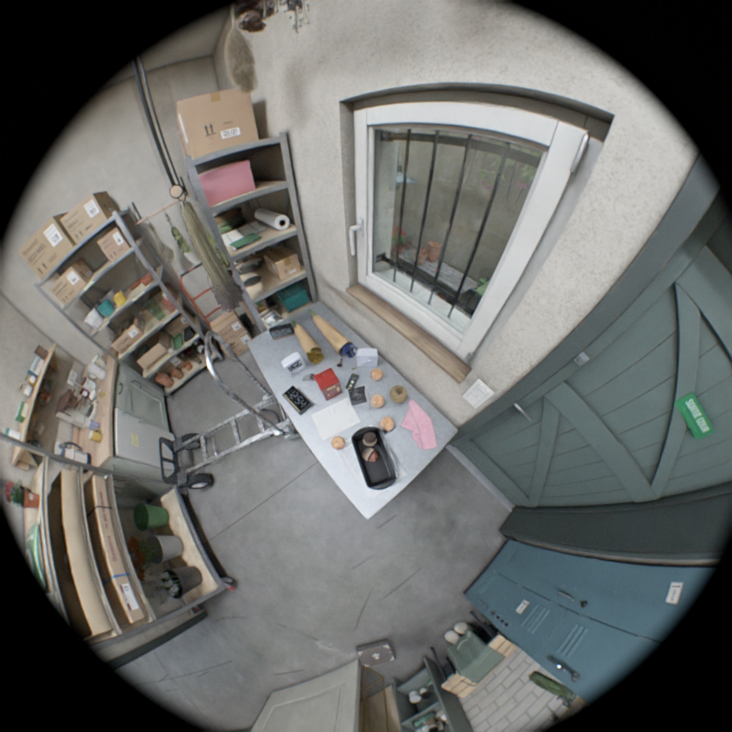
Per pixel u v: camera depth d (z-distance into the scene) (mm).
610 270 204
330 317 1345
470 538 1284
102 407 827
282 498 1446
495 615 609
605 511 550
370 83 229
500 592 755
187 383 1973
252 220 1163
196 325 1801
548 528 852
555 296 330
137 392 1305
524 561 846
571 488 779
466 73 124
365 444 874
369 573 1157
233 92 297
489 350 578
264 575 1071
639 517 339
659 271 119
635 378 356
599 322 263
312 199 765
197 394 1905
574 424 631
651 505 310
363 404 1023
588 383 528
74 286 499
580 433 633
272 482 1509
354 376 1099
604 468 558
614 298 215
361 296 978
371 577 1138
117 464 741
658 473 298
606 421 503
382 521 1390
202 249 382
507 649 467
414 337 842
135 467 892
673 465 238
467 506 1434
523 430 941
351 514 1414
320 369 1126
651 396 314
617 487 504
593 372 495
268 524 1315
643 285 155
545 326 388
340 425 962
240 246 848
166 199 904
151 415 1384
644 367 318
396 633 854
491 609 672
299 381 1083
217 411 1817
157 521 900
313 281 1363
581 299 283
